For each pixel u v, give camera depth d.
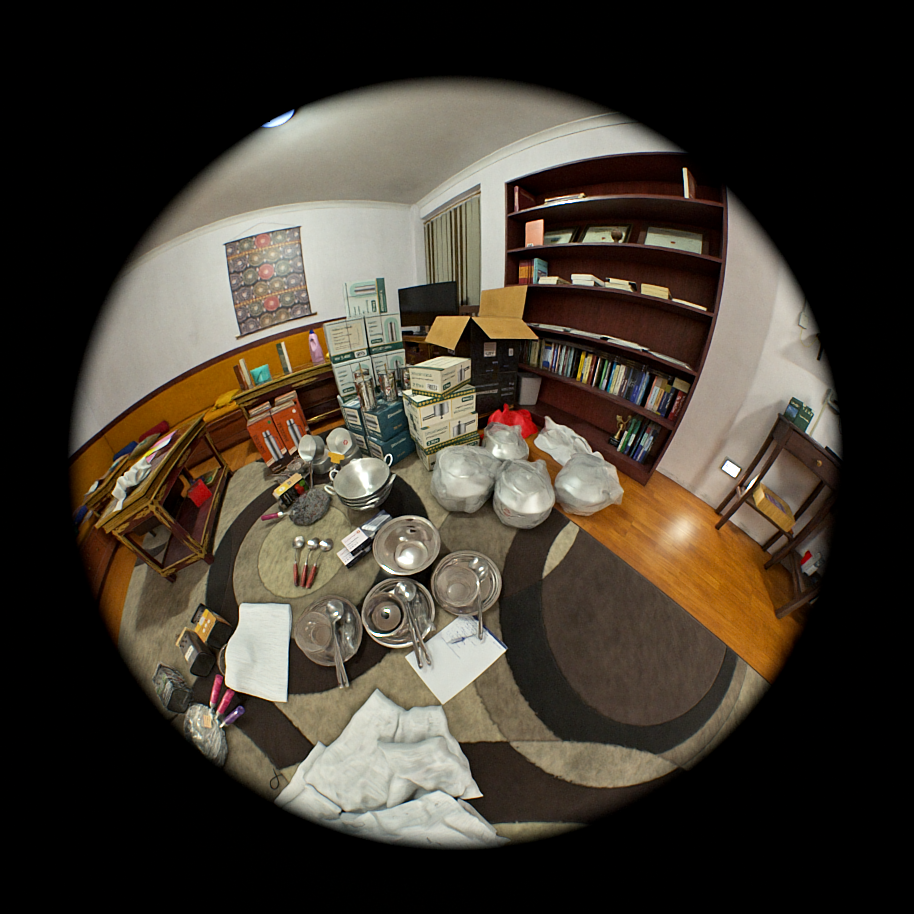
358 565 0.845
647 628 0.527
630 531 0.919
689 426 0.983
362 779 0.179
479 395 1.580
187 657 0.257
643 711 0.283
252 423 1.080
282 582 0.730
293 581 0.744
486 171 1.013
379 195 1.447
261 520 0.996
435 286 2.066
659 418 0.973
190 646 0.299
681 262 0.507
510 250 1.194
